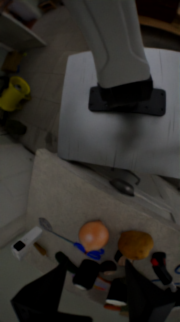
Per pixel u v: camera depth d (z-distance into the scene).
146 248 0.177
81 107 0.293
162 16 0.363
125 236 0.222
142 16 0.473
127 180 0.462
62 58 1.099
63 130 0.326
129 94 0.131
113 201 0.250
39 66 1.244
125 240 0.211
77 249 0.336
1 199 0.650
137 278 0.066
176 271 0.205
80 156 0.321
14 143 1.541
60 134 0.332
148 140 0.249
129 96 0.134
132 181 0.502
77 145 0.318
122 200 0.249
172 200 0.470
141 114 0.242
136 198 0.358
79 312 0.231
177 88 0.193
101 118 0.280
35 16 0.947
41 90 1.301
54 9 0.883
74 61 0.269
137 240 0.194
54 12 0.908
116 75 0.097
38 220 0.372
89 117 0.290
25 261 0.388
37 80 1.297
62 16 0.902
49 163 0.297
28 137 1.526
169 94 0.205
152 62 0.198
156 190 0.533
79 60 0.263
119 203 0.246
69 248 0.351
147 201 0.369
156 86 0.212
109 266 0.262
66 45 1.036
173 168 0.237
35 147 1.502
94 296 0.323
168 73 0.191
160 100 0.210
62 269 0.084
